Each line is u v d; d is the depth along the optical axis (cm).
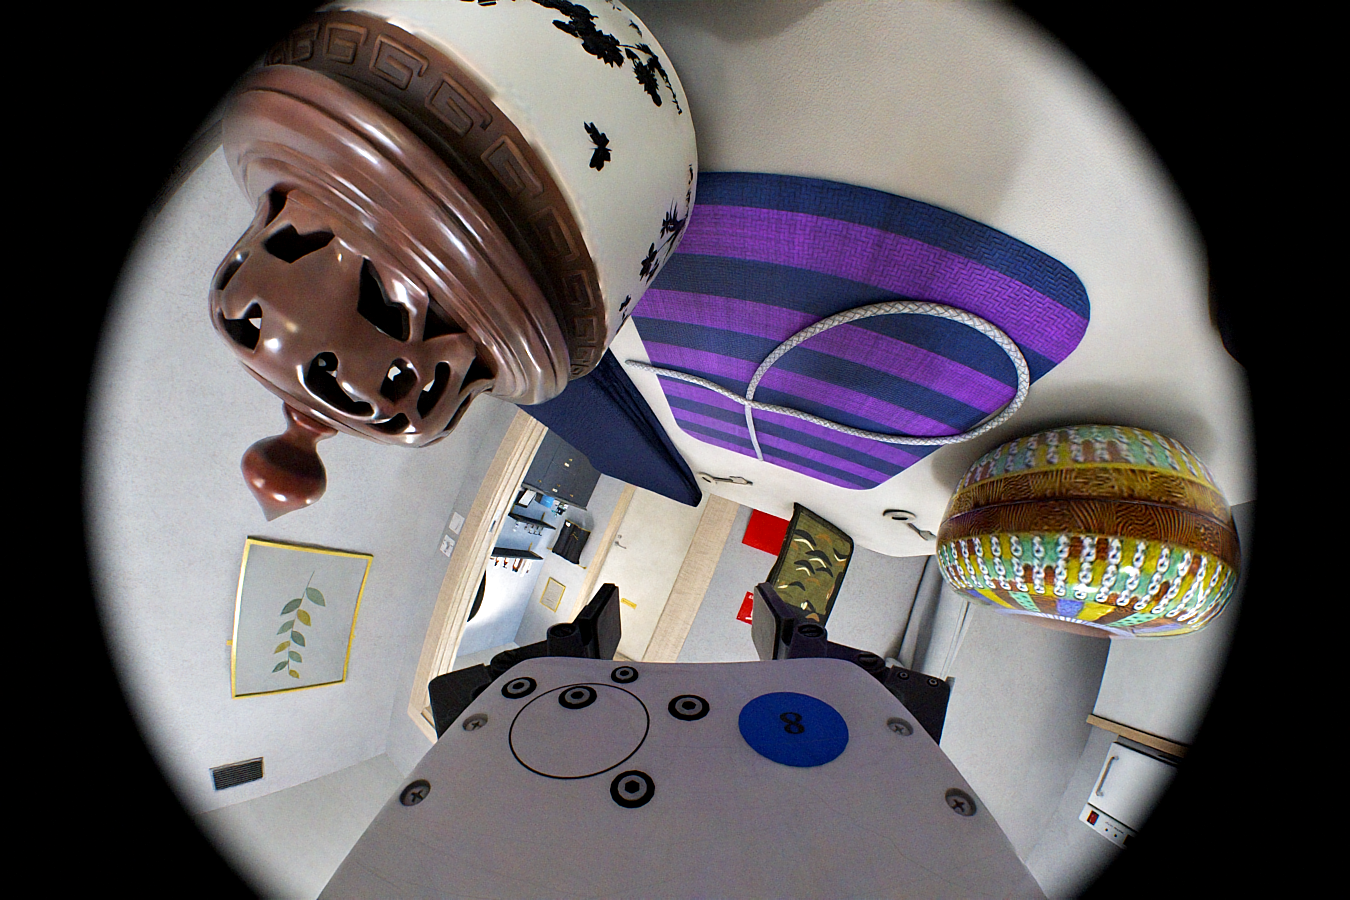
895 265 6.5
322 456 66.1
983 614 67.9
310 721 60.0
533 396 7.1
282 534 55.9
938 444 12.3
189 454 25.8
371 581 92.0
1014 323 5.5
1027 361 6.1
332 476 70.9
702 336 14.1
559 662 6.7
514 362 5.2
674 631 90.4
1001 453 8.8
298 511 60.7
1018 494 7.2
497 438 132.3
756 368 14.8
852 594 82.6
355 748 79.3
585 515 320.6
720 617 90.0
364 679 88.9
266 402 44.9
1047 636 56.5
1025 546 6.5
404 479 99.8
